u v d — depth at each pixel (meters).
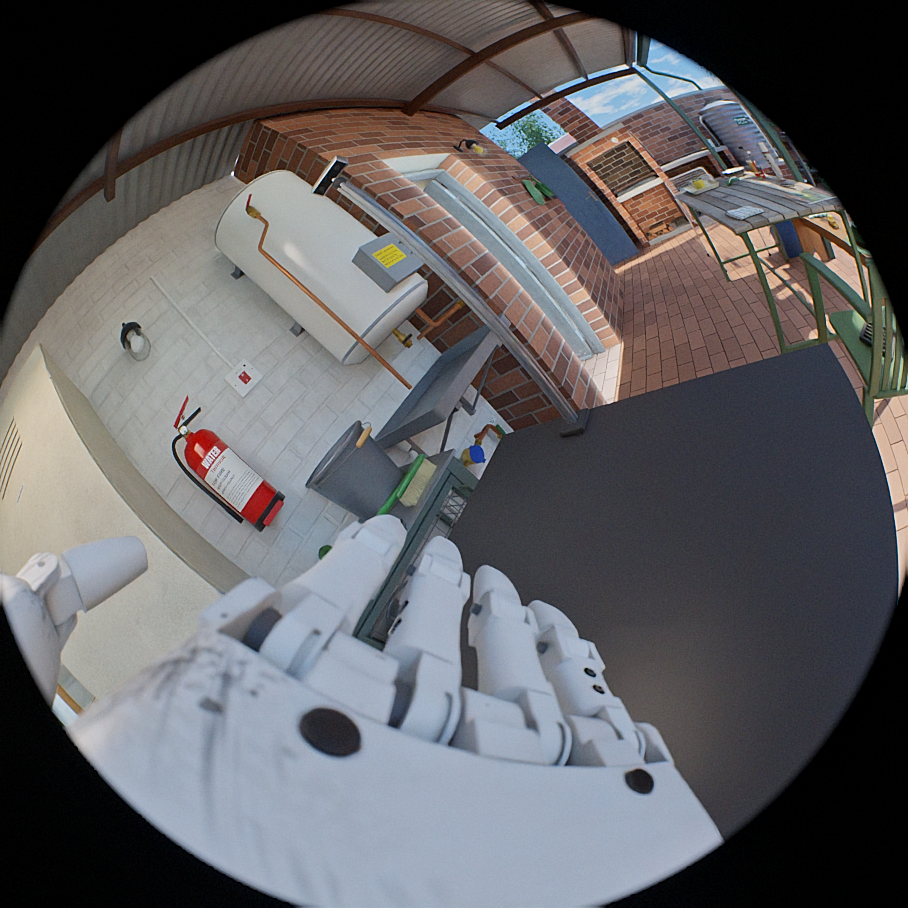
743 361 1.024
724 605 0.207
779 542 0.185
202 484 0.870
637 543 0.352
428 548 0.098
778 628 0.134
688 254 2.030
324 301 0.886
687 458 0.363
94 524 0.311
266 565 0.964
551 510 0.521
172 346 0.822
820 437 0.173
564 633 0.077
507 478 0.688
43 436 0.207
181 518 0.780
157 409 0.779
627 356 1.888
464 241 1.199
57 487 0.240
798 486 0.188
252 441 1.008
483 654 0.060
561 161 2.448
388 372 1.394
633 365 1.775
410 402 1.429
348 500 0.964
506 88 1.347
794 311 0.752
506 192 1.631
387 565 0.070
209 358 0.925
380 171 0.993
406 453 1.383
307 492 1.107
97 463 0.342
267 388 1.064
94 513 0.316
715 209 0.628
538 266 1.875
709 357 1.249
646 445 0.443
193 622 0.424
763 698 0.099
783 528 0.187
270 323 1.091
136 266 0.651
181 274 0.824
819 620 0.091
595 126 1.879
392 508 1.012
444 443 1.236
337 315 0.913
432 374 1.528
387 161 1.062
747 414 0.302
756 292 1.076
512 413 1.704
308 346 1.185
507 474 0.699
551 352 1.395
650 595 0.291
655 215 2.795
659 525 0.342
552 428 0.687
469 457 1.460
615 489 0.442
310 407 1.162
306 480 1.112
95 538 0.307
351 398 1.271
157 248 0.714
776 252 0.941
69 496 0.267
